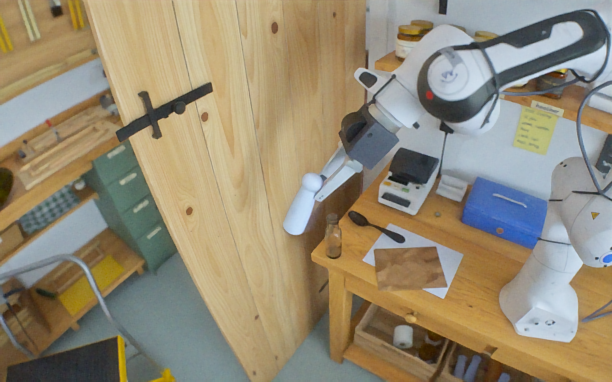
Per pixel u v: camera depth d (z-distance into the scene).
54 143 1.330
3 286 1.422
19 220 1.463
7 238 1.265
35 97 1.356
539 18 0.684
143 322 1.605
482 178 0.988
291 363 1.427
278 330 1.213
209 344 1.512
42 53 1.291
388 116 0.523
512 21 0.732
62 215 1.481
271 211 0.901
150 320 1.616
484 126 0.446
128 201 1.523
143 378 1.362
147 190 1.602
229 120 0.656
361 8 0.922
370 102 0.625
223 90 0.614
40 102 1.388
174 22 0.470
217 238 0.749
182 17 0.478
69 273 1.682
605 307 0.607
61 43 1.354
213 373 1.394
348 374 1.370
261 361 1.185
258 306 1.019
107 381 0.773
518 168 0.956
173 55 0.494
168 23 0.462
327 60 0.873
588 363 0.571
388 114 0.521
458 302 0.753
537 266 0.603
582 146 0.433
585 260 0.449
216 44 0.557
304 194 0.621
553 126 0.813
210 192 0.681
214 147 0.648
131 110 0.468
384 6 0.916
